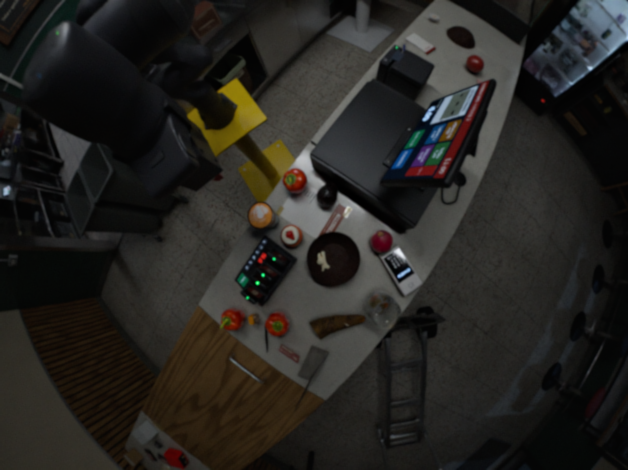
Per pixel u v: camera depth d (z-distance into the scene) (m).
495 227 1.572
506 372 1.426
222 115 0.854
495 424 1.359
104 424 0.863
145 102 0.155
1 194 1.202
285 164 1.797
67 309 1.409
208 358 0.792
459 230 1.613
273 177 1.780
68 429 0.576
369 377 1.596
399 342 1.597
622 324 0.848
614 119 0.775
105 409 0.981
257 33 1.242
